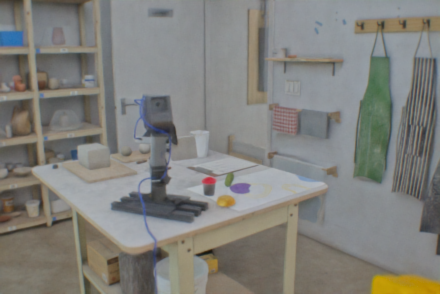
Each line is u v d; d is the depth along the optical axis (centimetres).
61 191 184.7
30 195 386.0
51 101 383.0
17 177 345.9
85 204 168.8
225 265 294.4
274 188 188.4
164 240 138.0
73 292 258.9
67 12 376.9
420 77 243.2
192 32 402.9
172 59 394.7
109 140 426.6
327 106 305.6
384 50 258.0
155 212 154.8
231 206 166.4
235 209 163.2
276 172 213.5
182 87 407.3
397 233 274.2
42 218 353.2
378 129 268.7
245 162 231.4
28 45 323.9
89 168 212.4
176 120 410.0
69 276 278.0
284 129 331.6
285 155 346.9
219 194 180.8
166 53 389.5
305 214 208.7
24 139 332.9
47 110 382.2
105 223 150.0
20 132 336.7
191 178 204.2
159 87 391.5
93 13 354.1
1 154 363.5
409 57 250.4
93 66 401.9
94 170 212.4
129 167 224.0
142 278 207.9
